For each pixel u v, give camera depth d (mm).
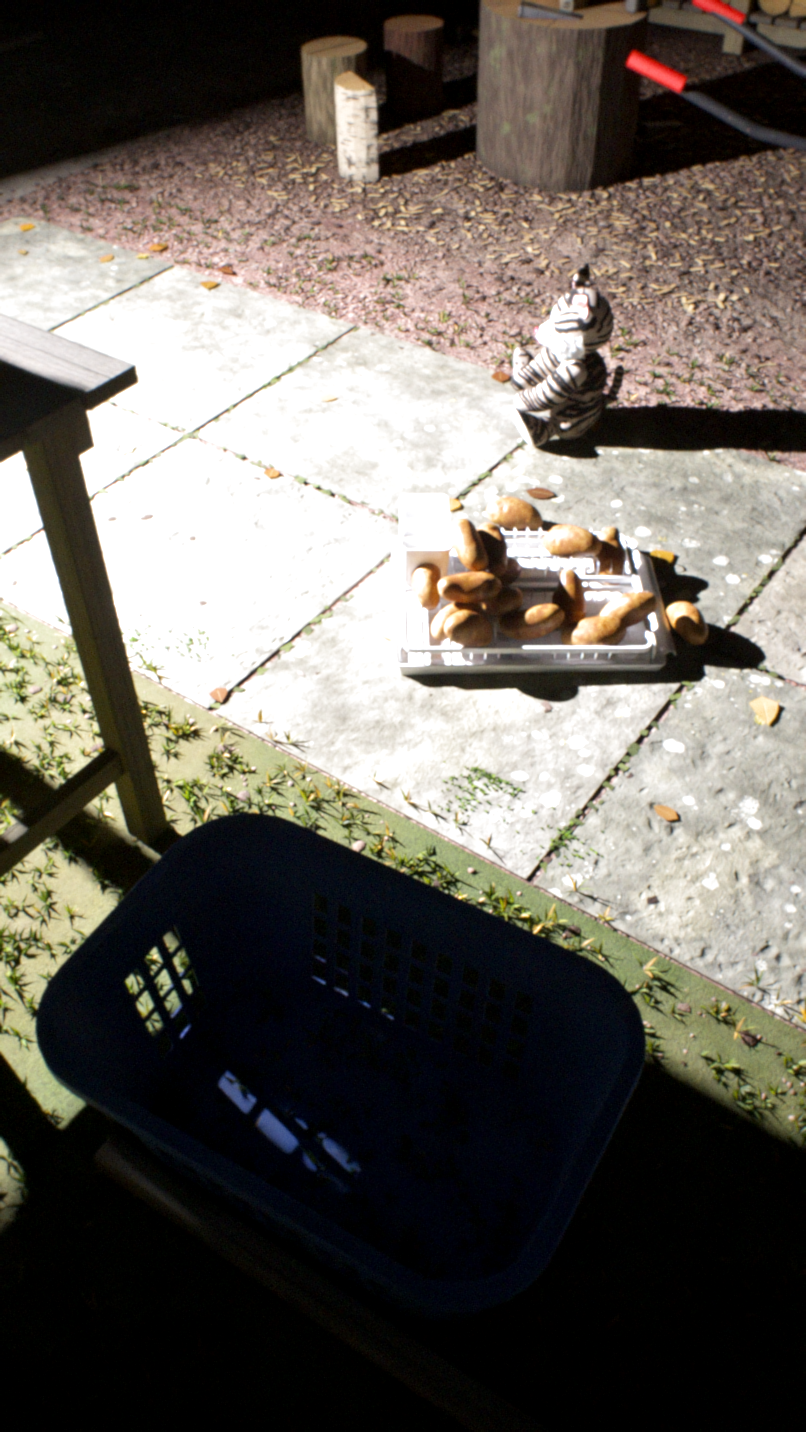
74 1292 1273
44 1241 1312
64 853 1692
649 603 1936
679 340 2766
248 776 1803
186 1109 1411
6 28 4529
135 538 2235
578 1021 1277
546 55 3162
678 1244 1300
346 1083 1439
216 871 1409
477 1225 1310
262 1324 1248
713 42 4387
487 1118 1405
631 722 1871
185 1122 1406
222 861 1407
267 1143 1386
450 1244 1301
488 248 3139
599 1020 1246
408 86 3788
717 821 1724
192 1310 1259
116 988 1314
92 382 1222
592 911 1614
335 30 4558
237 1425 1180
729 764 1804
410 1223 1318
